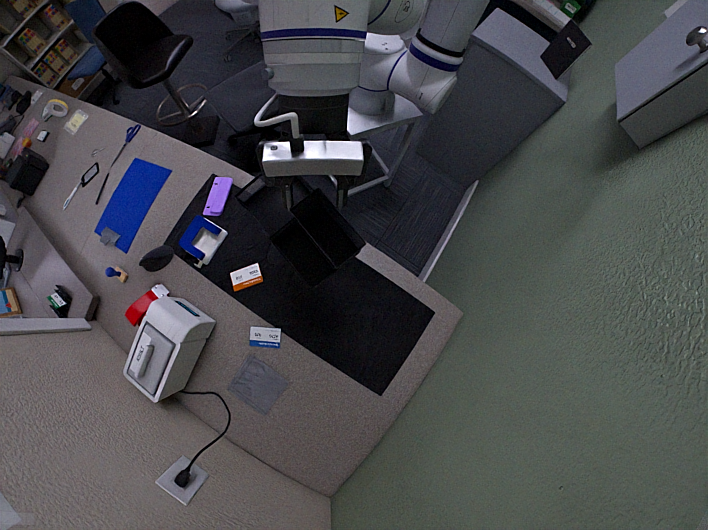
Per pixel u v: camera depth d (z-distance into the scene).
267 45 0.144
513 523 0.191
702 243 0.101
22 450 0.198
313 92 0.179
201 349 0.657
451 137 1.129
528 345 0.364
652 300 0.158
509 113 0.759
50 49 0.837
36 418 0.261
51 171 0.678
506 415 0.325
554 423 0.232
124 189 0.674
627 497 0.099
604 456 0.144
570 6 0.478
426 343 0.676
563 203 0.417
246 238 0.677
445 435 0.439
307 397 0.672
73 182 0.678
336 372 0.673
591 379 0.210
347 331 0.675
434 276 1.173
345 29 0.127
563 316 0.310
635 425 0.128
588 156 0.358
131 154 0.681
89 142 0.682
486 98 0.769
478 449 0.335
